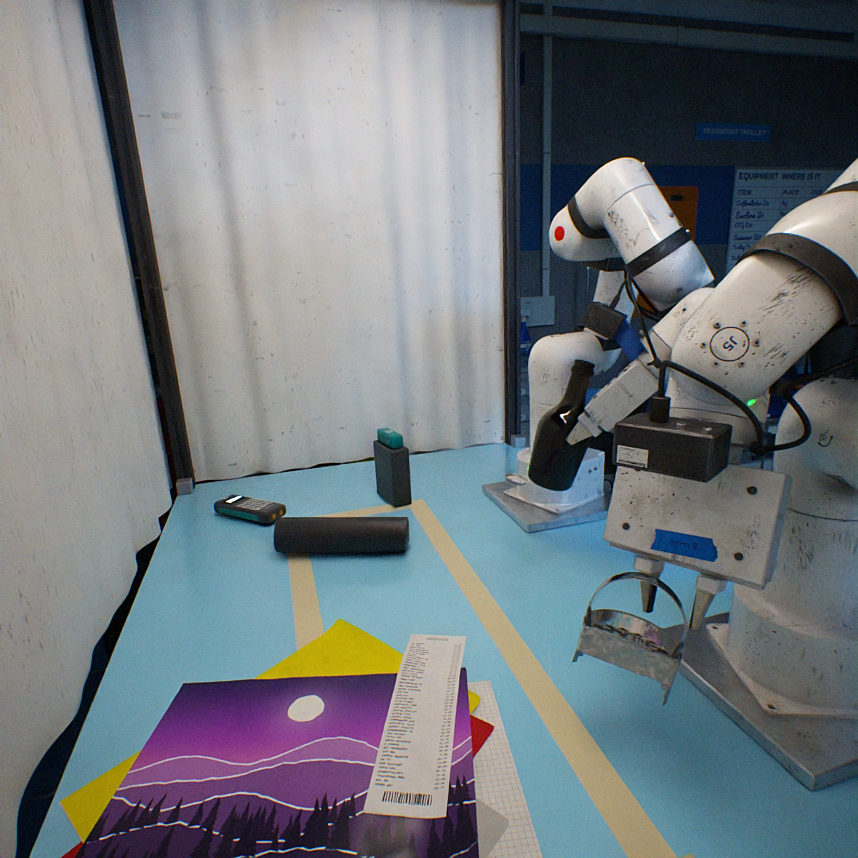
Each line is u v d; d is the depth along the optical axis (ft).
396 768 1.496
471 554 2.668
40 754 1.595
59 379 2.038
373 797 1.412
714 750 1.519
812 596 1.553
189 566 2.683
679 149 9.591
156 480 3.280
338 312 3.875
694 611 1.436
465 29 3.679
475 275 4.107
